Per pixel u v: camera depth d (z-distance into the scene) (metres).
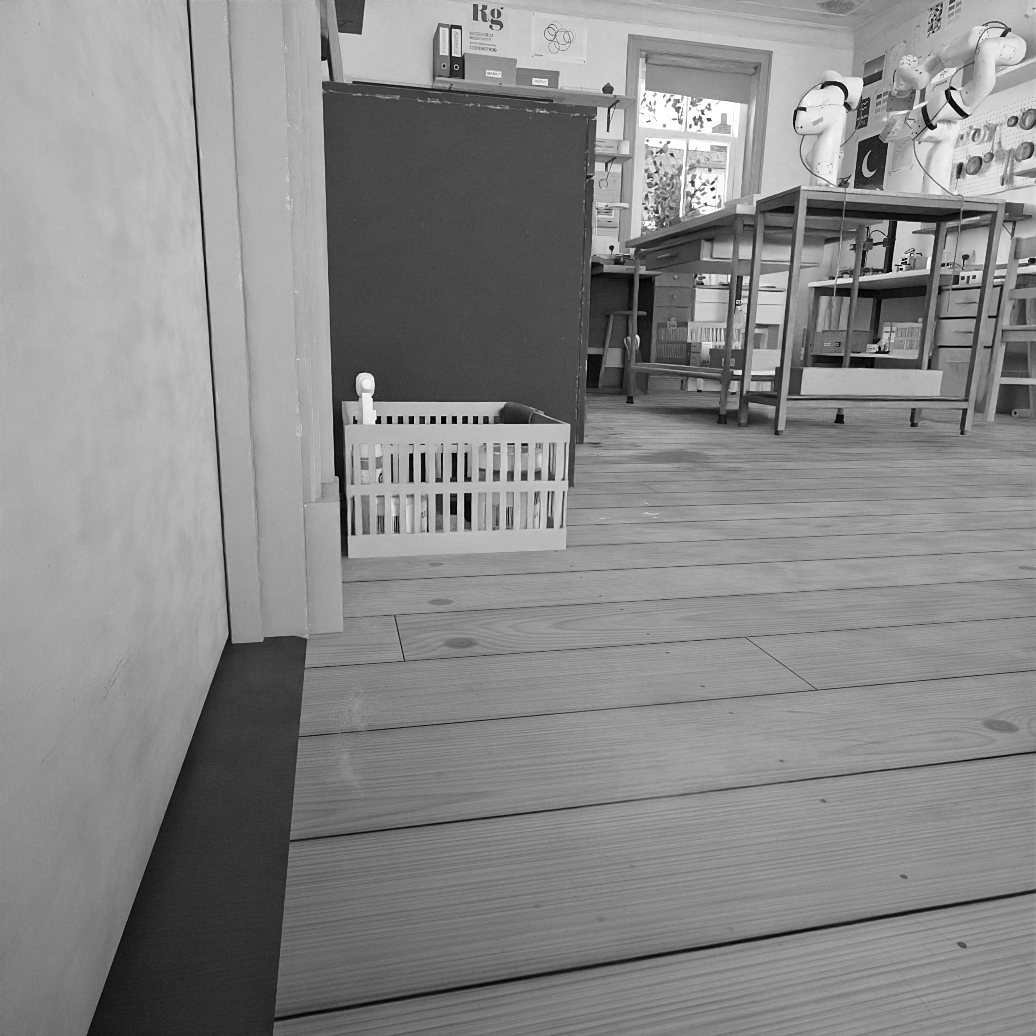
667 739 0.646
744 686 0.751
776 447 2.576
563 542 1.234
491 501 1.192
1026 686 0.765
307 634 0.845
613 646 0.844
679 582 1.078
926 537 1.371
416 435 1.142
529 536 1.218
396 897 0.456
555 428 1.188
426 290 1.598
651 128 6.032
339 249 1.542
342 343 1.584
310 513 0.827
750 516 1.511
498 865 0.486
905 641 0.877
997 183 4.782
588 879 0.475
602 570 1.127
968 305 4.325
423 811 0.540
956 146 5.085
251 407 0.779
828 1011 0.384
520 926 0.435
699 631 0.894
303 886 0.463
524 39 5.516
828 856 0.501
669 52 5.750
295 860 0.486
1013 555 1.262
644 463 2.161
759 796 0.567
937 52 2.975
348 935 0.426
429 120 1.526
